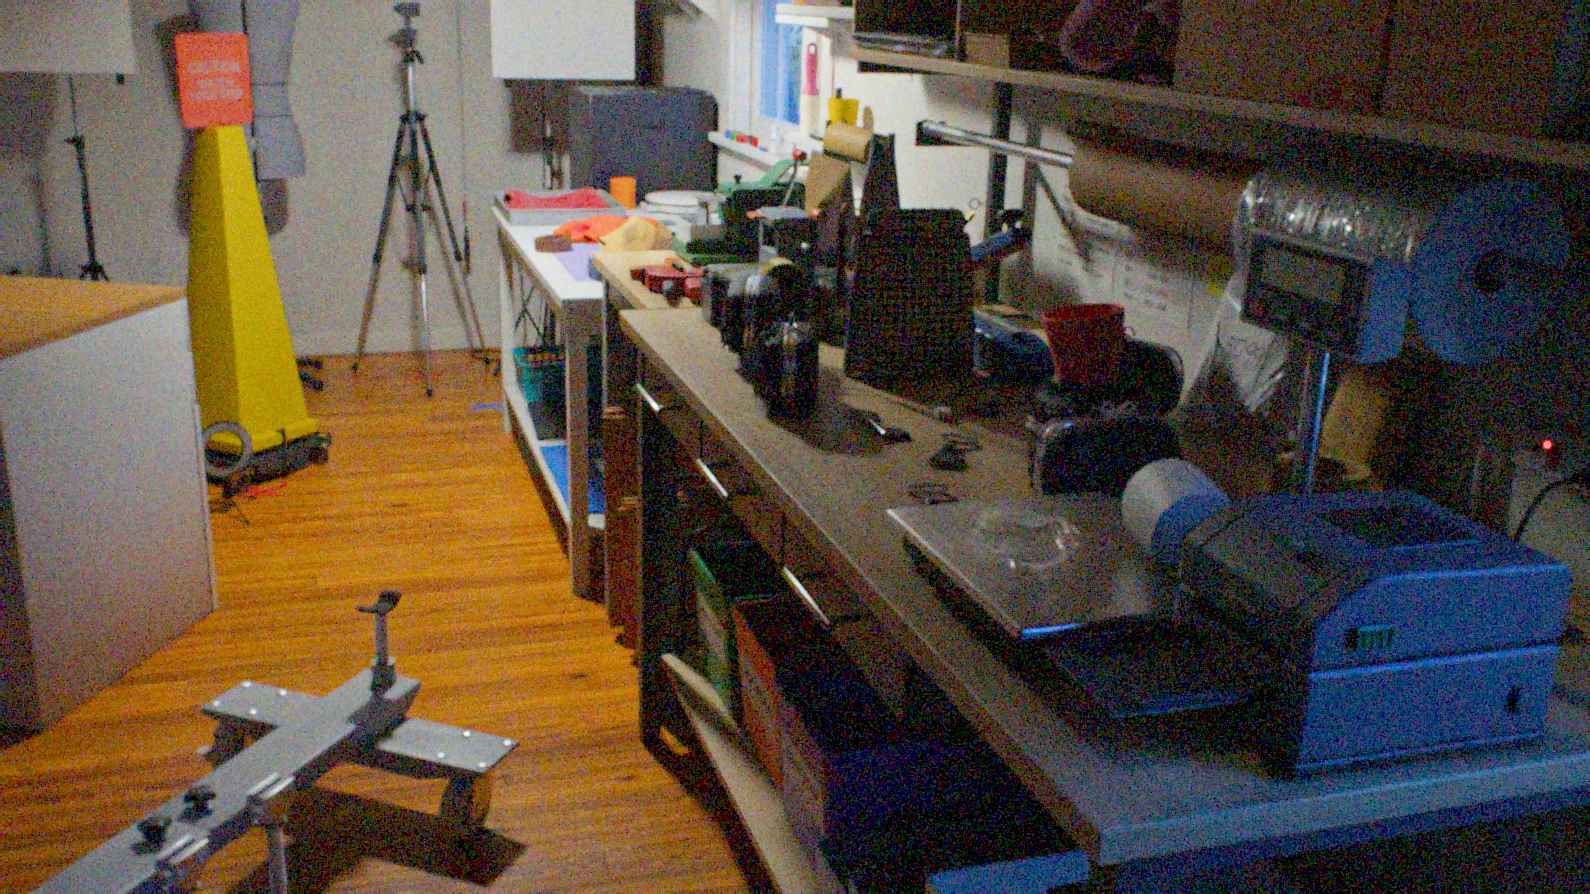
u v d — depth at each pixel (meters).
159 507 3.244
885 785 2.110
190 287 4.289
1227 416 2.059
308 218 5.750
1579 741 1.216
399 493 4.342
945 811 2.163
